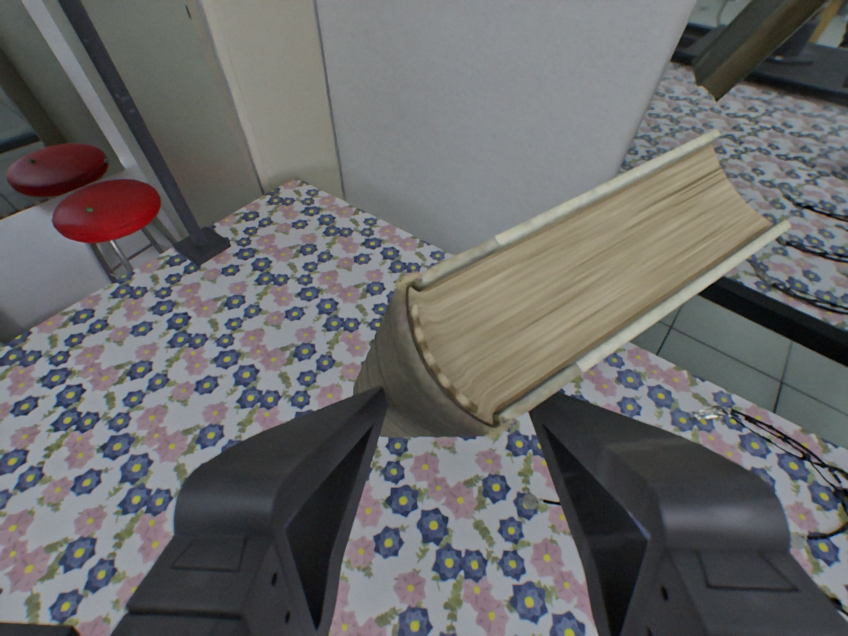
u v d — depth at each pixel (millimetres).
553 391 98
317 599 93
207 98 826
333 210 666
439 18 520
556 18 437
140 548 350
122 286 547
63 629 59
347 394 450
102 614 321
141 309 522
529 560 351
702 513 63
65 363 468
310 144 764
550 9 436
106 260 1545
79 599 327
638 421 94
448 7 504
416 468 400
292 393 450
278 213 657
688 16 370
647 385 466
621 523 98
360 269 578
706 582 59
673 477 67
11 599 326
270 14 586
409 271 578
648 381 470
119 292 540
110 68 401
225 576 64
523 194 605
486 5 475
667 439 83
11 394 441
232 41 565
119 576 337
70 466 393
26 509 368
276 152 714
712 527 62
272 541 69
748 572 59
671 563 61
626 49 415
